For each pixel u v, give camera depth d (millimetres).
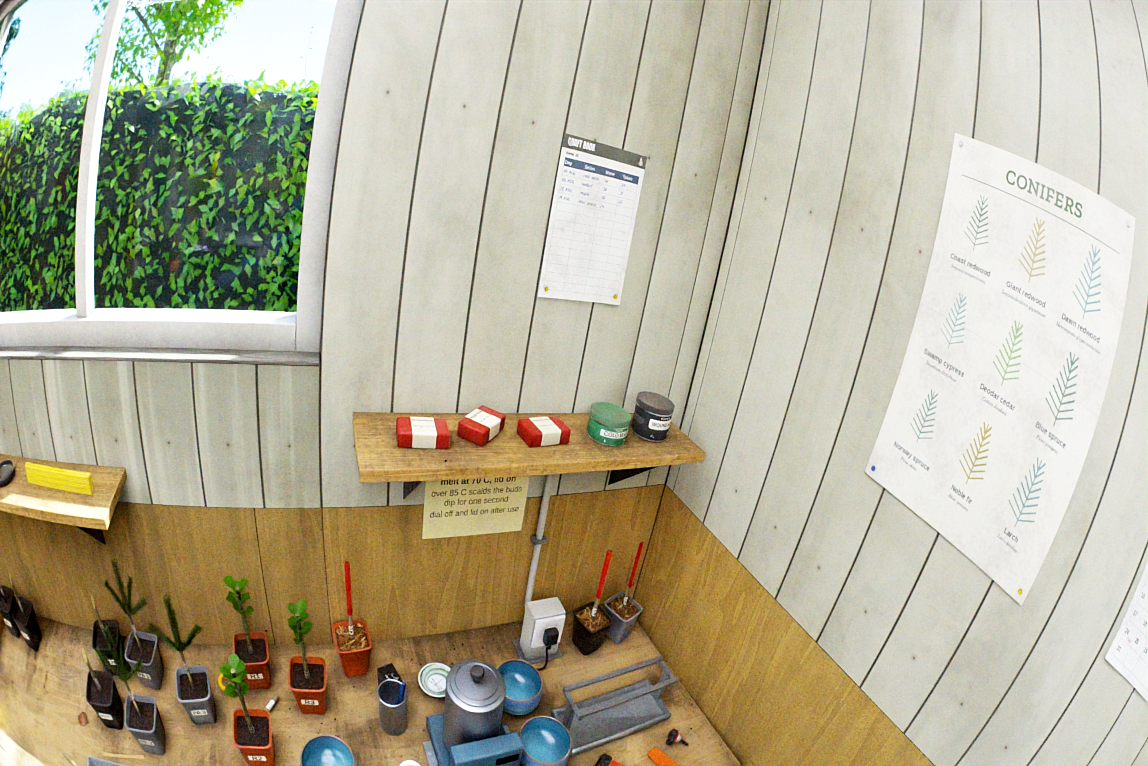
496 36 831
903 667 769
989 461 656
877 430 877
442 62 804
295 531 964
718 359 1281
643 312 1214
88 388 620
